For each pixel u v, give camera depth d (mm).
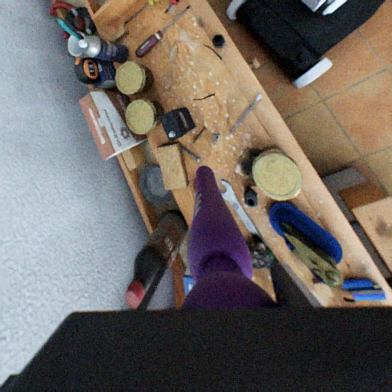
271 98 1257
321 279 398
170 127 463
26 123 507
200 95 559
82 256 457
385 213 405
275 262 442
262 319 50
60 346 50
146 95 623
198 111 559
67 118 613
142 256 453
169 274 104
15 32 616
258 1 1114
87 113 525
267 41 1105
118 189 637
